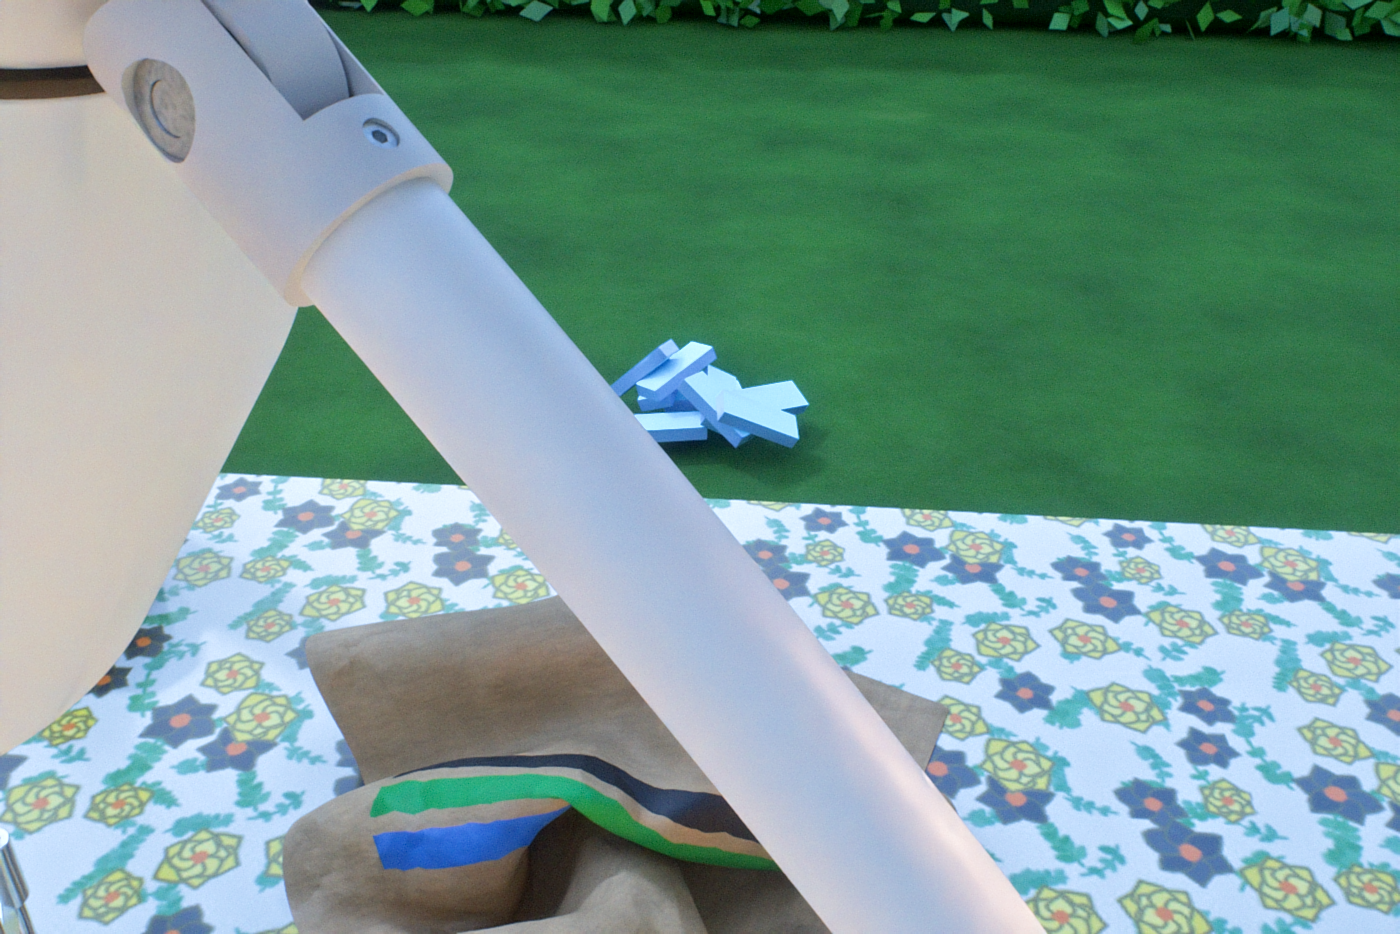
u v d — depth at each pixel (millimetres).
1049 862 457
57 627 110
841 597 589
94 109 75
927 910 68
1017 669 548
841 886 68
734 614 68
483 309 68
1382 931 433
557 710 450
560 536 68
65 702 132
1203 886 449
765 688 67
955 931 68
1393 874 454
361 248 67
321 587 590
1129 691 536
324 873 424
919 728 512
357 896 423
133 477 96
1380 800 485
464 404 68
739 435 2235
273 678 535
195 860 452
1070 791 487
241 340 97
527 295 71
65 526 95
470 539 625
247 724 511
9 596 99
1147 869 455
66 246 78
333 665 463
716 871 449
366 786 434
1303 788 490
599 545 67
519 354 68
